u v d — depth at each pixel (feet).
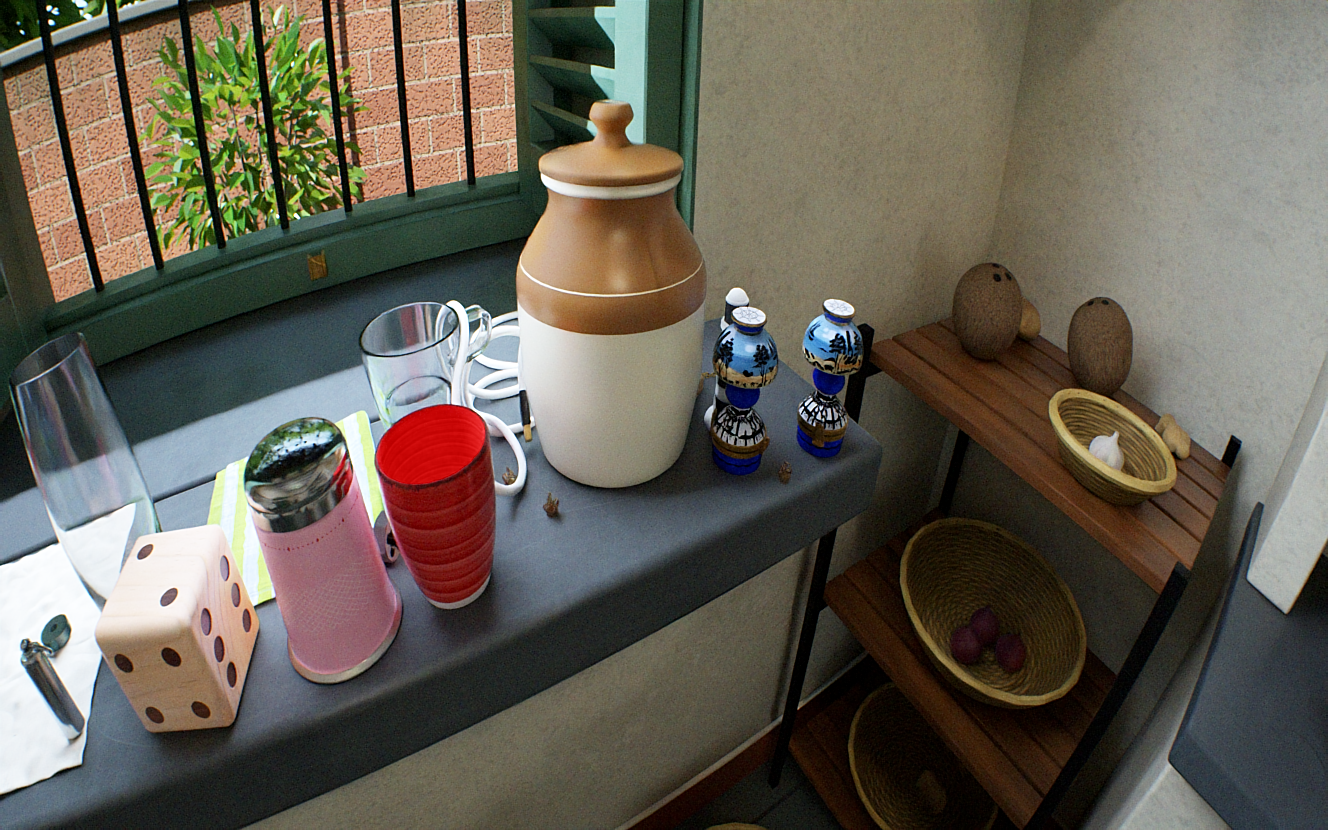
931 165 2.712
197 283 1.983
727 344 1.381
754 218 2.226
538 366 1.320
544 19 2.050
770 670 3.805
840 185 2.413
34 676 0.672
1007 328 2.458
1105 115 2.488
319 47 8.106
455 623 1.117
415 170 12.934
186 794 0.804
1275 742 1.201
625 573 1.256
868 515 3.724
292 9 9.725
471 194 2.689
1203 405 2.332
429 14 11.620
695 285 1.310
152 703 0.784
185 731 0.845
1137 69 2.265
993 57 2.668
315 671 0.974
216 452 1.456
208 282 2.006
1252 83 1.774
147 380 1.742
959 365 2.608
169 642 0.748
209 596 0.844
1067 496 1.909
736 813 4.030
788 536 1.533
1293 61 1.574
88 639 0.928
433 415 1.145
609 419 1.314
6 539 1.079
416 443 1.145
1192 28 1.956
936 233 2.957
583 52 2.451
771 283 2.415
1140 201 2.434
